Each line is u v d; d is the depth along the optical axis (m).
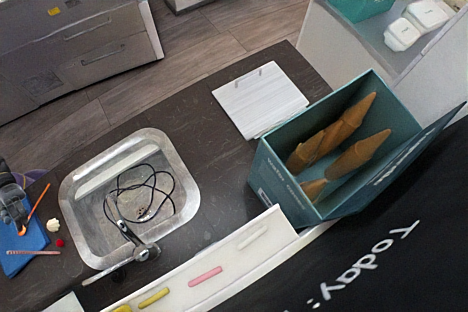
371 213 0.305
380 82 0.457
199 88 0.779
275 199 0.538
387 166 0.375
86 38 1.360
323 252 0.295
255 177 0.586
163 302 0.389
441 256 0.109
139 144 0.736
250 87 0.773
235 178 0.697
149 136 0.728
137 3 1.329
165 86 1.844
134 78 1.866
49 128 1.737
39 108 1.785
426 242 0.135
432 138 0.289
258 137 0.724
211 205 0.674
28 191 0.672
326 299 0.166
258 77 0.785
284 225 0.431
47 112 1.779
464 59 0.370
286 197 0.462
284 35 2.018
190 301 0.391
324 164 0.708
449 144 0.295
